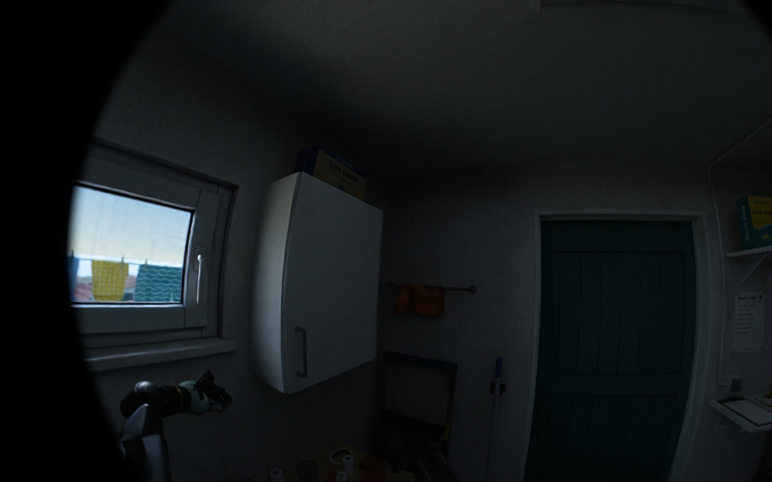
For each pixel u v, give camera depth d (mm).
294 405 642
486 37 416
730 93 361
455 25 387
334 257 638
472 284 1063
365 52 449
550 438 927
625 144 757
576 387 917
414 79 557
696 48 294
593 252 989
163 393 208
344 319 671
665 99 482
